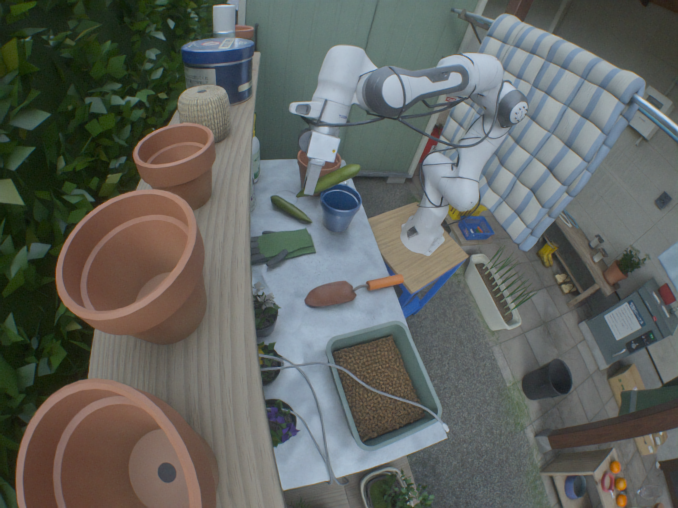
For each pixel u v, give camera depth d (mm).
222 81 363
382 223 1152
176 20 616
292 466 450
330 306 704
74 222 253
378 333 613
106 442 95
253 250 726
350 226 897
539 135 869
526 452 1196
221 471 130
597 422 942
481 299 1756
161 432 128
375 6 1144
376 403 534
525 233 1027
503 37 897
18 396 122
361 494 652
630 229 1667
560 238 2418
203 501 69
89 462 79
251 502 123
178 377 160
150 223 165
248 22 1054
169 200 153
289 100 1524
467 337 1624
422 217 980
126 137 408
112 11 292
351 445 503
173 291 123
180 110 275
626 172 1629
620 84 511
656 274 1452
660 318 1205
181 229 166
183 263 127
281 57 1279
